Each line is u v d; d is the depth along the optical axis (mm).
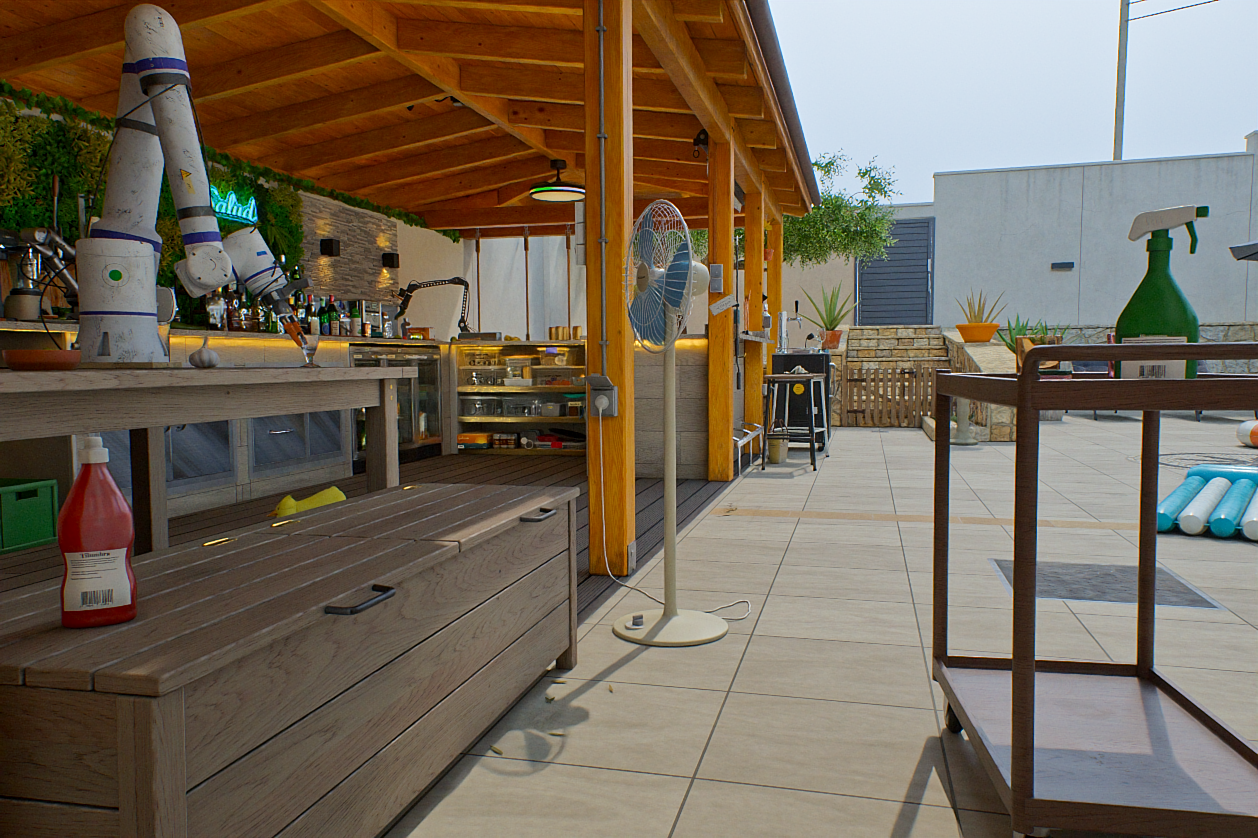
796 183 8431
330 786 1262
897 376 11597
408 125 6889
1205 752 1513
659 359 5924
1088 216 14252
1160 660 2351
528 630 2001
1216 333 13682
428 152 7724
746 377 7461
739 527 4199
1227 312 13890
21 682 980
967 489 5379
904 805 1590
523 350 7972
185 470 4688
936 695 2102
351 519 1844
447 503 2042
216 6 4475
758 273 7381
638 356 5957
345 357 6098
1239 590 3053
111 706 960
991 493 5217
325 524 1790
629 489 3281
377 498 2126
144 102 2217
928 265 14803
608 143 3159
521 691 1957
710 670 2272
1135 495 5123
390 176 7833
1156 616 2745
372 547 1564
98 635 1079
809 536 3977
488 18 4889
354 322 7091
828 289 15268
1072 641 2503
